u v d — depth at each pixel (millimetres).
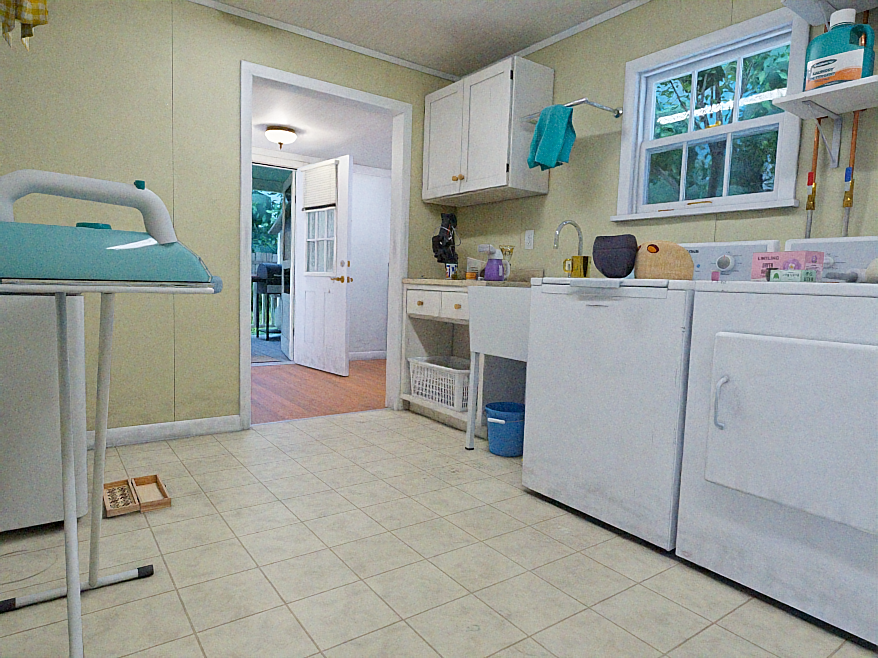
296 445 2906
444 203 3759
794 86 2151
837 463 1382
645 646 1367
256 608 1468
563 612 1498
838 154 2047
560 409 2170
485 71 3153
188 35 2830
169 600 1490
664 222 2627
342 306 4956
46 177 698
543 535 1956
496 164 3107
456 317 3232
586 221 3001
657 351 1822
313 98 3721
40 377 1780
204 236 2961
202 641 1328
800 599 1492
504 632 1403
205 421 3038
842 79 1823
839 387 1374
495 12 2886
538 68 3086
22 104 2467
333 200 4954
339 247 4960
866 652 1373
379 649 1321
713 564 1685
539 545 1880
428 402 3486
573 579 1669
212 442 2908
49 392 1797
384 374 5204
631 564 1772
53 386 1802
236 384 3131
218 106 2944
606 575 1698
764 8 2248
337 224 4972
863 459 1337
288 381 4687
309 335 5403
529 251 3354
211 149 2943
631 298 1898
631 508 1917
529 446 2313
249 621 1411
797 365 1450
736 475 1584
